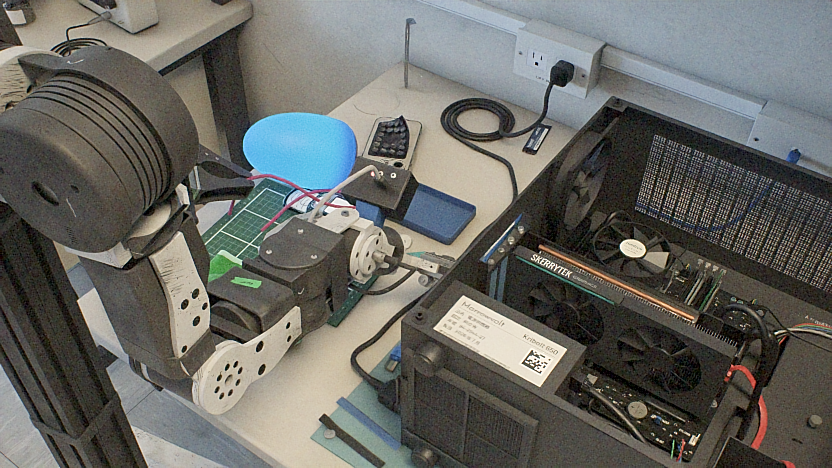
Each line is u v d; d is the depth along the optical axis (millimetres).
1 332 687
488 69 1285
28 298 666
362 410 873
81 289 1988
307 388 895
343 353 931
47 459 1647
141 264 532
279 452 837
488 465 756
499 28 1206
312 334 951
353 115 1268
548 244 858
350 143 1086
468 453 765
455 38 1288
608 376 872
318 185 1093
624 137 983
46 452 1659
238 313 673
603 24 1117
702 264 1008
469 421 730
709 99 1069
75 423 772
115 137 464
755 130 1023
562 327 885
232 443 1682
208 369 617
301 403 881
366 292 818
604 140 945
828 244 902
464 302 751
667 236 1032
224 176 1012
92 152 450
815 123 997
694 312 792
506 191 1140
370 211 836
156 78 489
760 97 1042
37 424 799
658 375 828
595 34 1134
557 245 851
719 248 995
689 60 1072
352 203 862
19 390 762
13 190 489
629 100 1164
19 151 455
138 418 1722
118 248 511
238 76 1630
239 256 1037
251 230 1072
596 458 652
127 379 1795
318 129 1064
